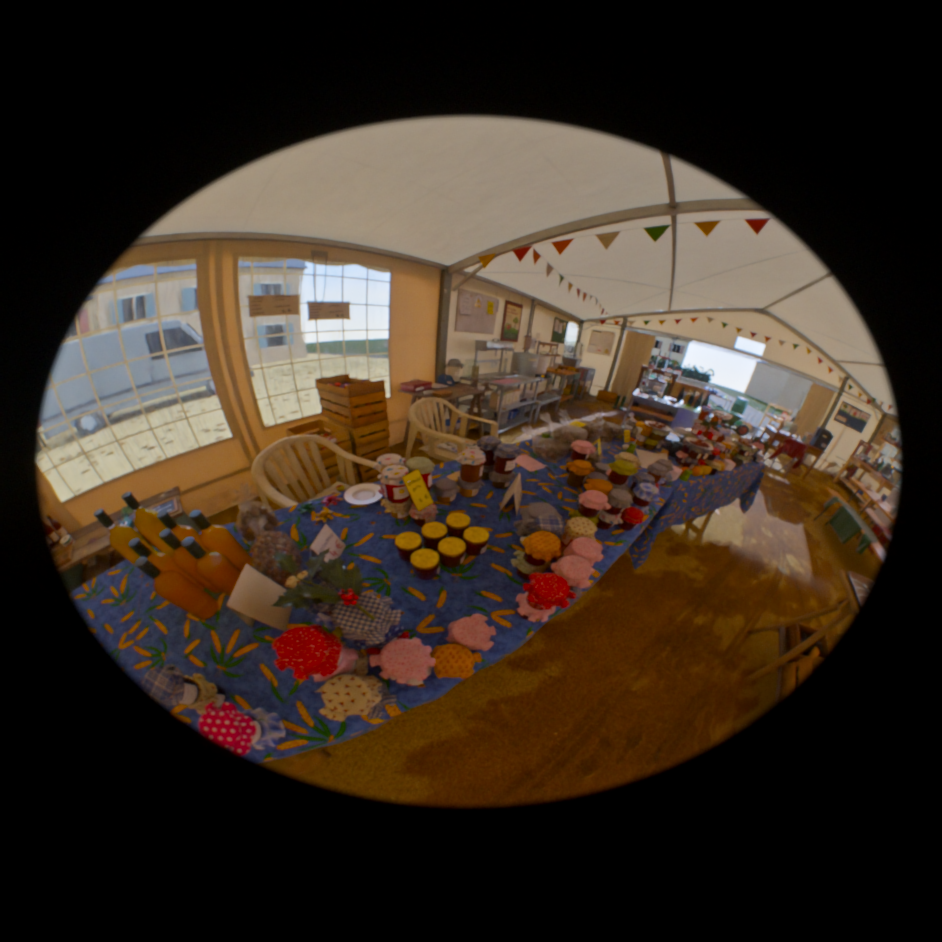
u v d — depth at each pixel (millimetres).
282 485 1147
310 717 251
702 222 754
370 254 1520
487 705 707
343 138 317
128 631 249
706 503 1472
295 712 252
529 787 325
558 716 643
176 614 357
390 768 396
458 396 2321
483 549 678
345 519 787
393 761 430
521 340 3912
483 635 411
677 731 451
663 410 3289
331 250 1293
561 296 3513
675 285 2656
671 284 2495
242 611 340
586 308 4385
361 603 311
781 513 1942
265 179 432
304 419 1908
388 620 303
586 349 5945
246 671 302
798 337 2737
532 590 448
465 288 2474
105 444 782
